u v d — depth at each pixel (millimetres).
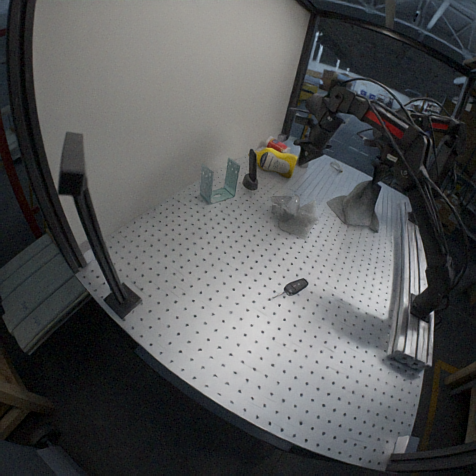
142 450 656
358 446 260
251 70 683
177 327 405
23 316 620
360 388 352
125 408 792
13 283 726
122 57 312
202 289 478
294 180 898
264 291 500
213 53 499
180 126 570
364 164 3652
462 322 1421
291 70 928
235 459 708
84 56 247
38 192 280
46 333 648
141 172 536
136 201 571
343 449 258
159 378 954
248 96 764
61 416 634
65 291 769
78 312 1088
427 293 425
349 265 601
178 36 379
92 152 382
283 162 854
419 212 407
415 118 491
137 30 294
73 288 790
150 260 506
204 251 556
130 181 518
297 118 626
